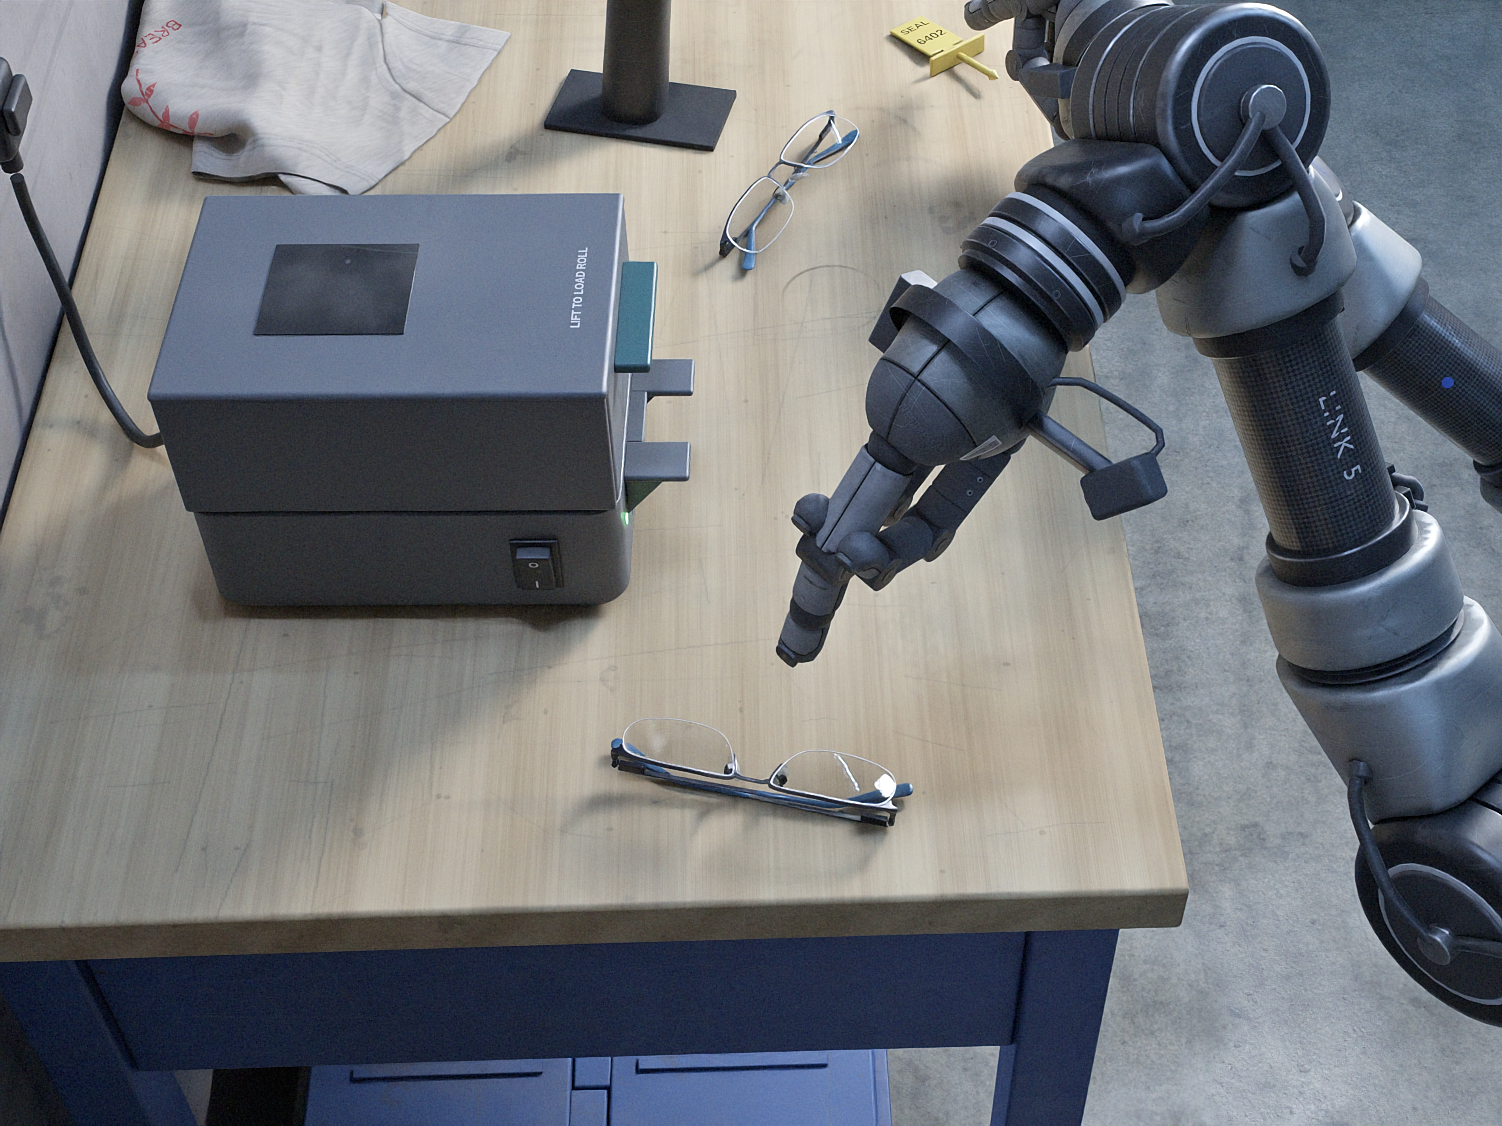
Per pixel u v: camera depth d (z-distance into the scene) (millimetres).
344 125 1247
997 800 924
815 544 804
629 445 979
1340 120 2727
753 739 949
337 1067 1348
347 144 1230
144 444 1066
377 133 1244
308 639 994
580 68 1287
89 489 1062
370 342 912
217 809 931
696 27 1312
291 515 948
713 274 1159
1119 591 1001
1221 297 787
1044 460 1059
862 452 790
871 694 964
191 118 1227
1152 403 2394
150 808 932
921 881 897
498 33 1309
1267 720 2096
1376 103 2748
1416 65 2800
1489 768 848
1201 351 821
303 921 895
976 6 1228
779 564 1017
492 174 1221
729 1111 1321
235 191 1216
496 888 900
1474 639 845
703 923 903
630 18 1190
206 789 938
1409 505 845
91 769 947
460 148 1238
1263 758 2065
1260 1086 1836
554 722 958
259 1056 1037
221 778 942
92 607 1010
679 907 894
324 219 968
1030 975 979
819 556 804
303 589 986
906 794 921
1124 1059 1856
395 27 1300
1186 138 754
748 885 898
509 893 898
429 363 903
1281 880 1973
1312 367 806
